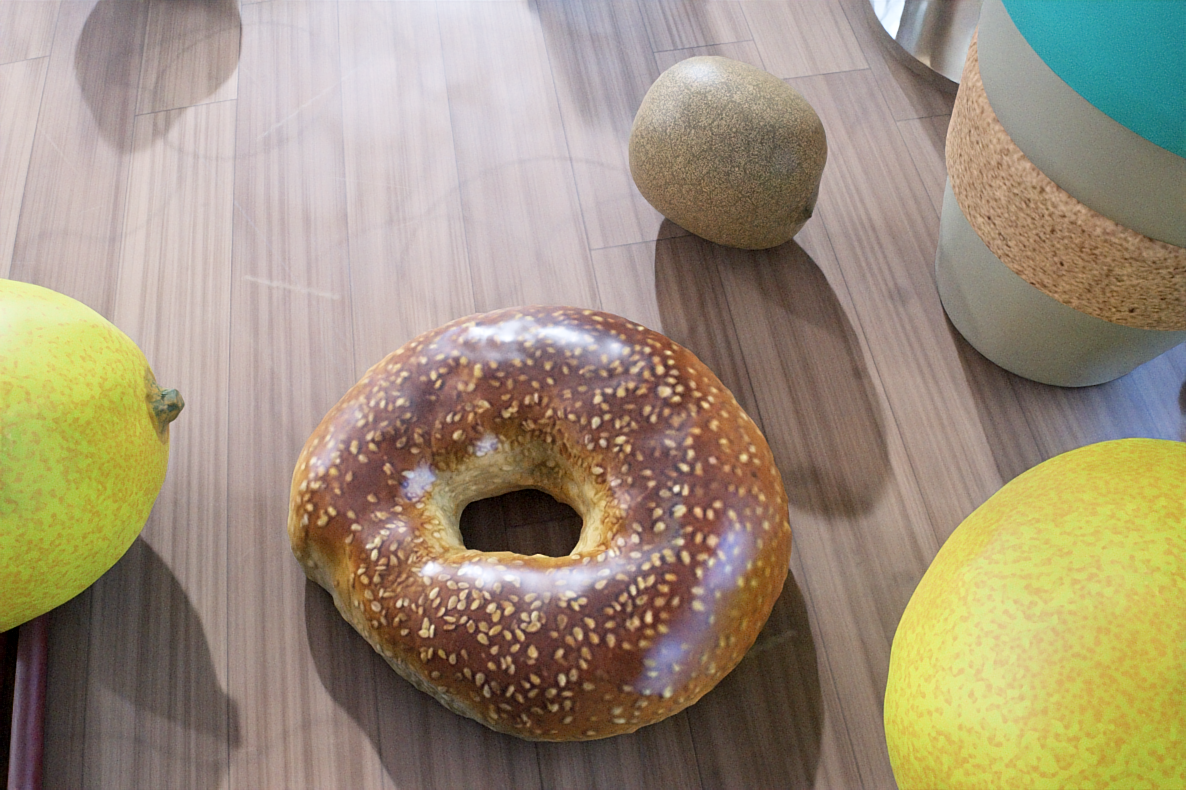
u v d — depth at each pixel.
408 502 0.194
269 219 0.259
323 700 0.196
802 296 0.242
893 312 0.239
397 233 0.255
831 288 0.243
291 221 0.258
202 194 0.264
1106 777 0.126
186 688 0.198
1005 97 0.168
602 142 0.269
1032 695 0.133
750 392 0.229
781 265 0.247
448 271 0.249
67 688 0.198
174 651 0.201
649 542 0.181
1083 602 0.135
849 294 0.242
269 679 0.198
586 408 0.195
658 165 0.224
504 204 0.259
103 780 0.188
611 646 0.172
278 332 0.241
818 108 0.274
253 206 0.261
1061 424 0.223
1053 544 0.145
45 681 0.197
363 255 0.252
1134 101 0.138
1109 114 0.143
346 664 0.200
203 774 0.189
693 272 0.247
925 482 0.217
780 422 0.225
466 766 0.189
